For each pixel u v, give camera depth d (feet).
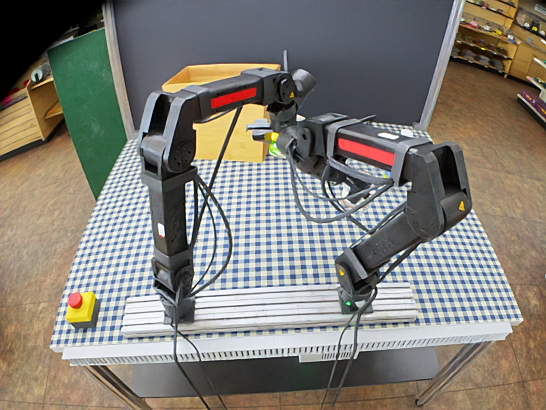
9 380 4.370
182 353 2.376
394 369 4.411
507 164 8.743
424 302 2.759
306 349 2.569
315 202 3.190
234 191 3.187
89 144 3.699
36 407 4.268
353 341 2.546
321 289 2.605
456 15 2.539
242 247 2.852
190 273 2.100
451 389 5.181
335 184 2.215
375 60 3.269
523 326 5.898
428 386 4.552
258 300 2.505
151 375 4.049
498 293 2.899
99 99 3.130
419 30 2.856
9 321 4.890
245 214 3.041
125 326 2.321
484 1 11.395
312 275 2.776
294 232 2.979
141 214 2.971
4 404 4.151
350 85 3.590
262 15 2.594
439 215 1.356
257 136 2.323
